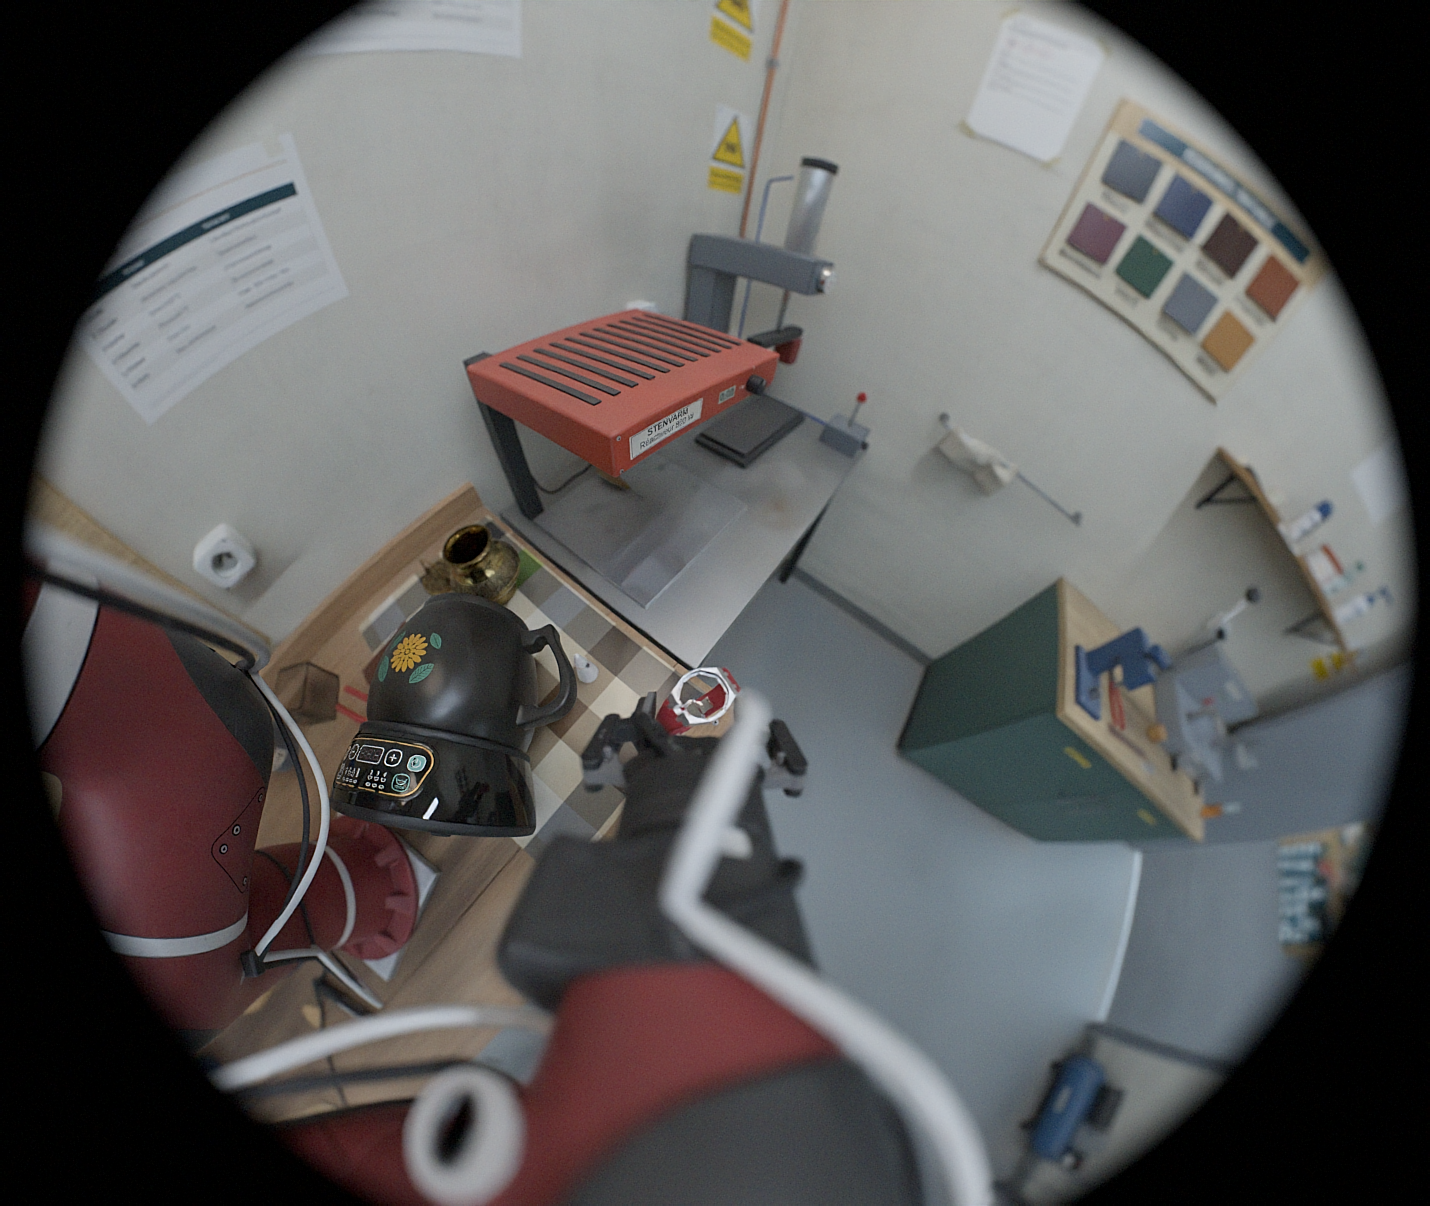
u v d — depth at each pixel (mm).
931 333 688
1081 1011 631
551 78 163
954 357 696
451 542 428
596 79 194
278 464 254
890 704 1476
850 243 623
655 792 134
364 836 284
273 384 200
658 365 400
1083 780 698
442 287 314
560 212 356
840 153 447
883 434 988
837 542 1434
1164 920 811
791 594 1706
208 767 74
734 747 77
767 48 241
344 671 408
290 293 157
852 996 821
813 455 944
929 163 376
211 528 195
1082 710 613
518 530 674
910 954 910
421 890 280
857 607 1623
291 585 340
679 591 651
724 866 93
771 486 841
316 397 259
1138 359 390
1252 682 447
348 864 224
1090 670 650
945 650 1445
